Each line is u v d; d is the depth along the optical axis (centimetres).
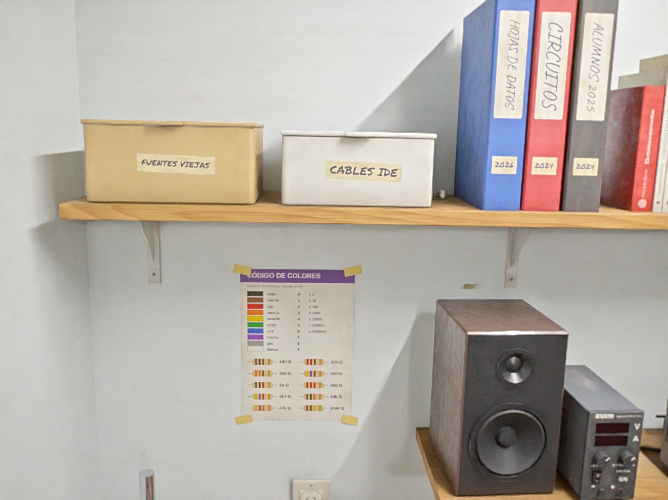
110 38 107.7
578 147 90.8
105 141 89.3
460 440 97.3
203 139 89.9
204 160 90.4
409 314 118.6
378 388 121.1
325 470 123.9
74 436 109.5
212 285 116.3
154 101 109.8
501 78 88.7
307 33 108.6
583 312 119.7
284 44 108.8
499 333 94.6
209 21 107.7
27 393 91.1
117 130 89.1
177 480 123.3
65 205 88.9
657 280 119.0
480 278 117.7
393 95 111.0
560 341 95.6
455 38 109.6
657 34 110.6
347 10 108.1
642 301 119.7
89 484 117.2
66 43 103.3
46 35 95.6
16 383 87.7
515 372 96.7
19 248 88.0
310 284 116.7
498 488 99.4
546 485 100.0
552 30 87.7
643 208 94.6
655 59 101.1
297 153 91.1
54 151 99.3
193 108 110.3
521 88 89.0
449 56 110.1
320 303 117.4
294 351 119.0
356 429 122.5
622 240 117.3
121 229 113.8
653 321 120.5
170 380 119.4
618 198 98.7
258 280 116.2
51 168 98.3
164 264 115.2
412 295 117.9
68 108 104.6
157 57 108.5
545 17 87.4
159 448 121.9
